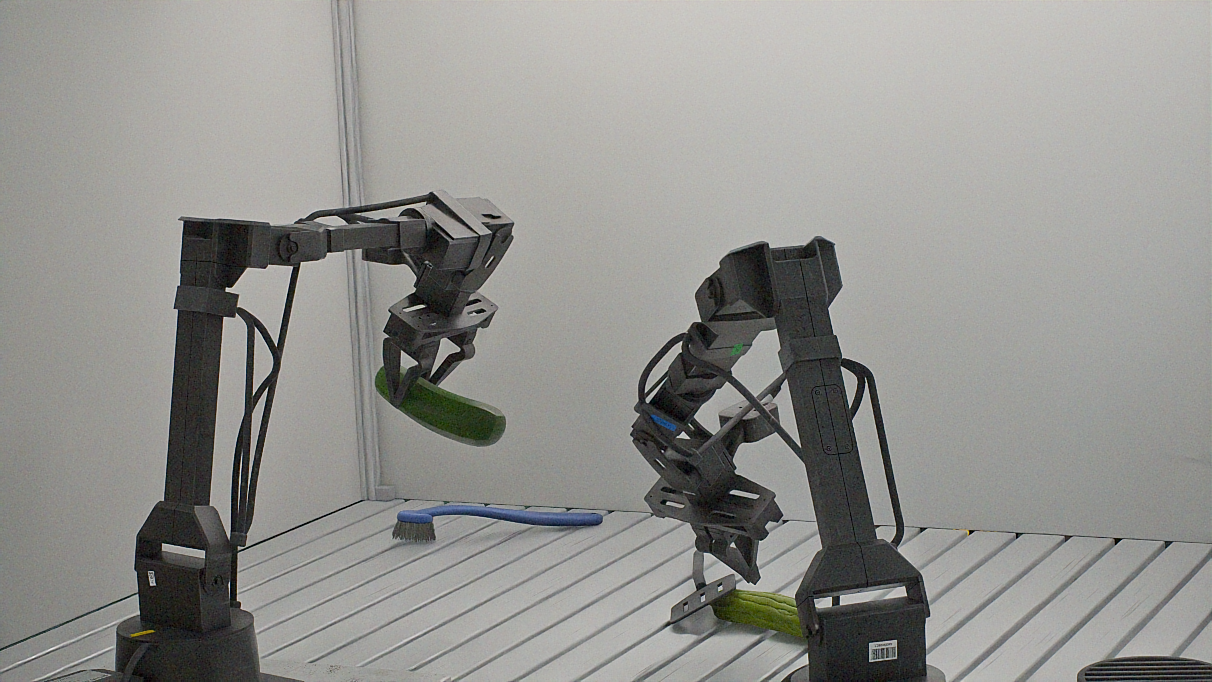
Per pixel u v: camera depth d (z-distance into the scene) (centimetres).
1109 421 297.1
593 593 284.8
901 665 213.2
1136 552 291.8
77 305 283.7
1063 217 295.7
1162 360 293.5
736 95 310.0
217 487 308.5
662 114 314.4
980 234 300.1
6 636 274.1
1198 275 290.4
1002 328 300.7
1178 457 294.4
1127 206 292.5
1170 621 263.0
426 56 326.5
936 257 302.7
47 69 278.1
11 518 274.4
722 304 223.5
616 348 321.7
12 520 274.5
